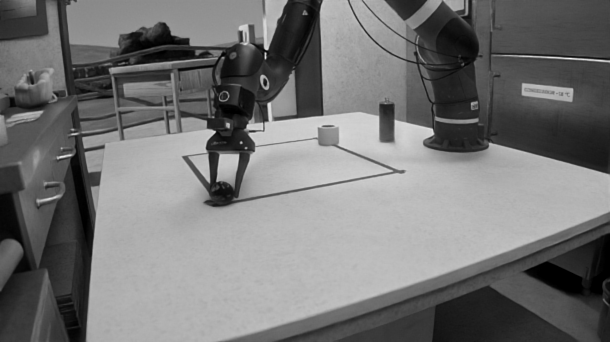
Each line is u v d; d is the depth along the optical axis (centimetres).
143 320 51.2
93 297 56.3
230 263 65.5
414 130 160.1
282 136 159.0
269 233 75.8
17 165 51.2
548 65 155.1
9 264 46.2
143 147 152.6
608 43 130.8
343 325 55.5
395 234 73.0
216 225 80.2
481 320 121.2
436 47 105.4
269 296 56.2
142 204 93.1
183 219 83.7
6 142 64.3
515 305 126.7
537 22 155.5
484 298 132.1
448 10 101.3
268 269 63.3
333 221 79.8
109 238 75.7
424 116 228.3
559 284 175.4
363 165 116.0
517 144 175.9
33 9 151.5
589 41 137.3
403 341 99.0
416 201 87.8
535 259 70.3
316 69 217.5
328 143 140.9
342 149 134.8
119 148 153.4
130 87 250.4
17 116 104.8
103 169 124.7
